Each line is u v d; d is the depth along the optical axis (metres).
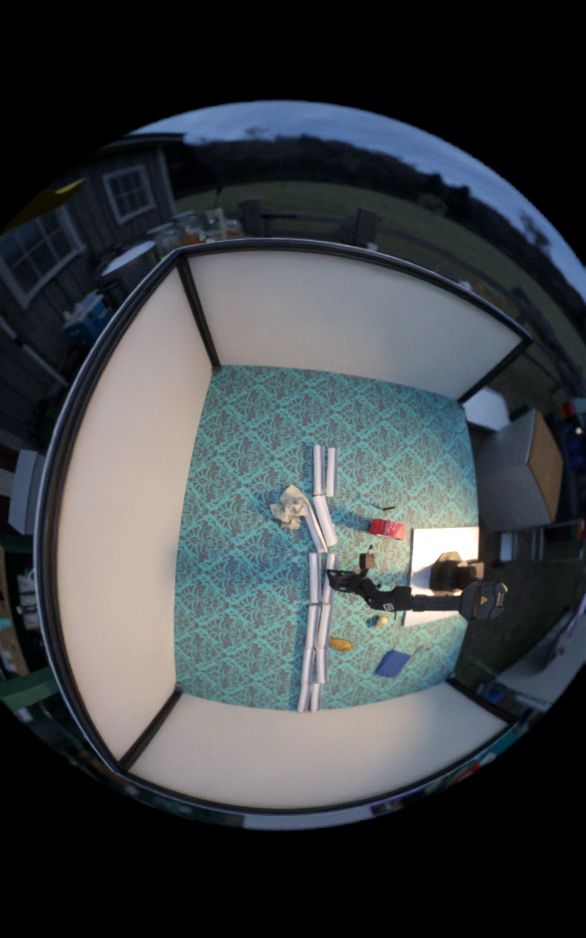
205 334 0.718
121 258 0.349
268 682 0.579
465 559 0.685
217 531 0.745
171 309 0.489
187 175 17.965
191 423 0.785
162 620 0.565
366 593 0.529
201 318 0.641
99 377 0.282
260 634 0.643
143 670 0.386
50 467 0.215
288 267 0.471
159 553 0.592
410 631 0.625
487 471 1.287
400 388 0.914
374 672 0.579
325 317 0.642
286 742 0.338
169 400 0.600
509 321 0.357
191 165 13.930
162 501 0.615
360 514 0.762
